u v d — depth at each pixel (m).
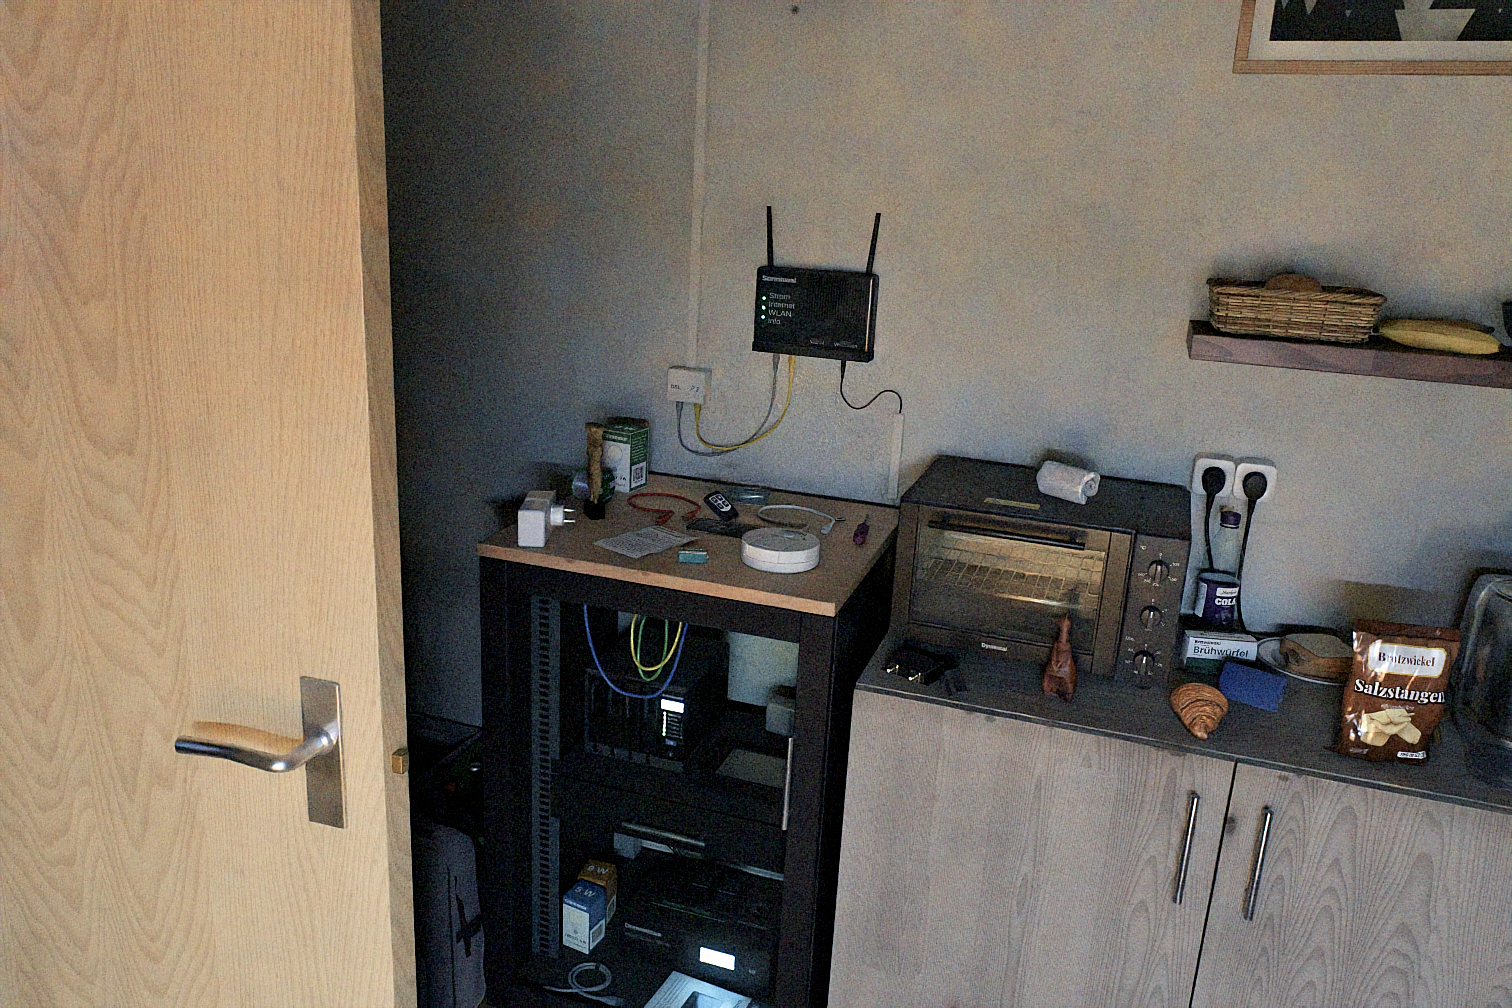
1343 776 1.553
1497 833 1.488
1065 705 1.718
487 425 2.484
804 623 1.692
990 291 2.063
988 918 1.763
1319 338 1.738
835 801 1.866
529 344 2.400
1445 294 1.831
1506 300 1.806
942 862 1.765
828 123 2.083
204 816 1.137
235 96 0.920
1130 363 2.015
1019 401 2.095
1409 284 1.844
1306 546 1.994
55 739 1.173
